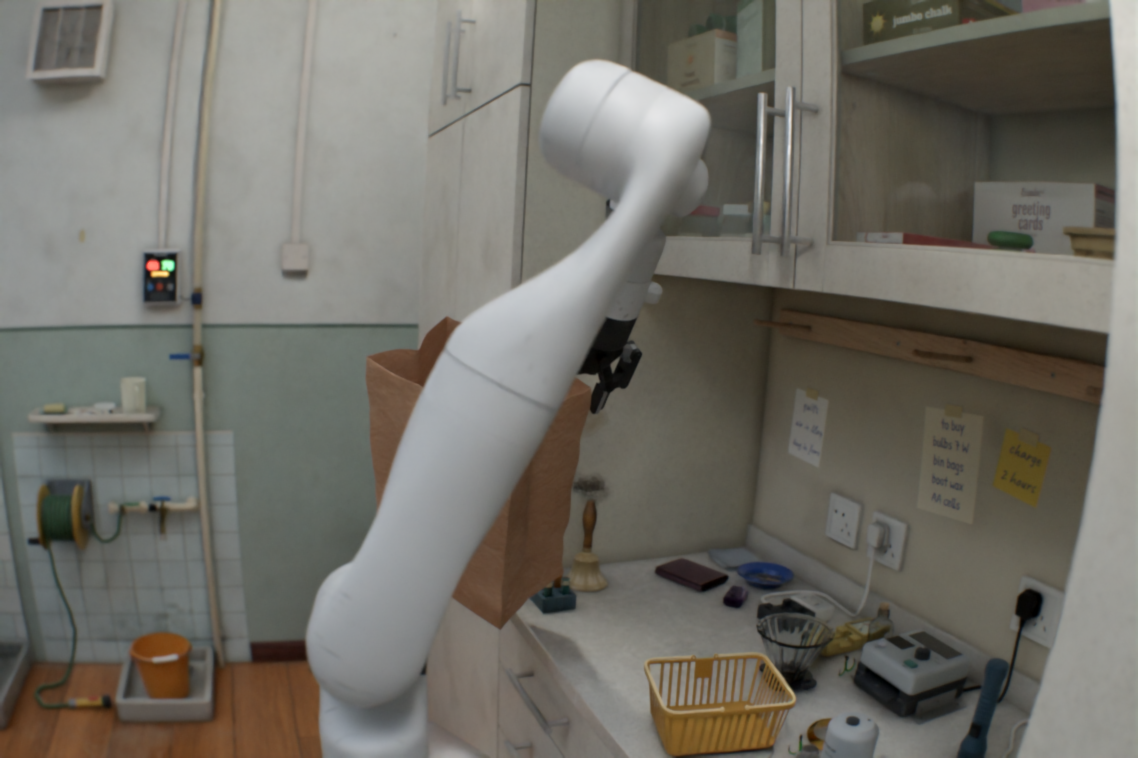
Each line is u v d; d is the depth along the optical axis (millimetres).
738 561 1561
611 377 1018
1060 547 944
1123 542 369
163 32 2180
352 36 2411
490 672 1570
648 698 1056
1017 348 1027
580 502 1518
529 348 535
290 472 2580
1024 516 1010
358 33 2416
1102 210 801
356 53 2427
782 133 959
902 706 977
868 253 826
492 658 1553
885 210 981
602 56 1388
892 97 960
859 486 1359
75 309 2231
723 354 1579
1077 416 926
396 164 2542
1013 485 1032
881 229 983
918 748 902
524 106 1356
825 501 1448
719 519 1641
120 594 2412
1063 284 587
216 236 2370
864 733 811
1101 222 803
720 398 1593
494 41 1499
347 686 550
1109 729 360
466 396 537
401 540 545
